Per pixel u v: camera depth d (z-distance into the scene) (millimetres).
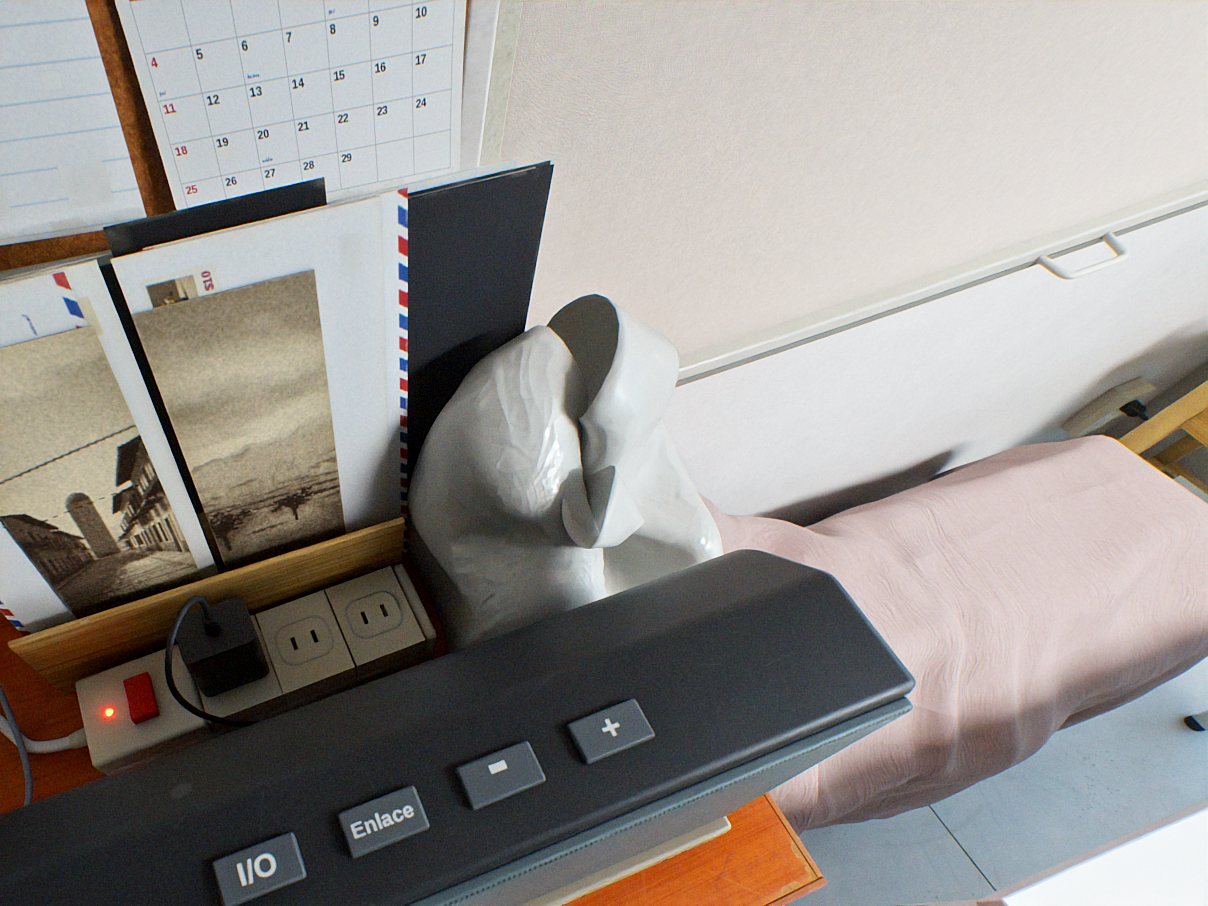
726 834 392
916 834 1389
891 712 233
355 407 344
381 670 424
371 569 435
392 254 286
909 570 1030
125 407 296
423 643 413
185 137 315
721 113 461
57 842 216
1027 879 701
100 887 204
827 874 1355
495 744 223
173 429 339
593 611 268
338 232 269
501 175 294
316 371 316
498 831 211
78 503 329
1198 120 692
